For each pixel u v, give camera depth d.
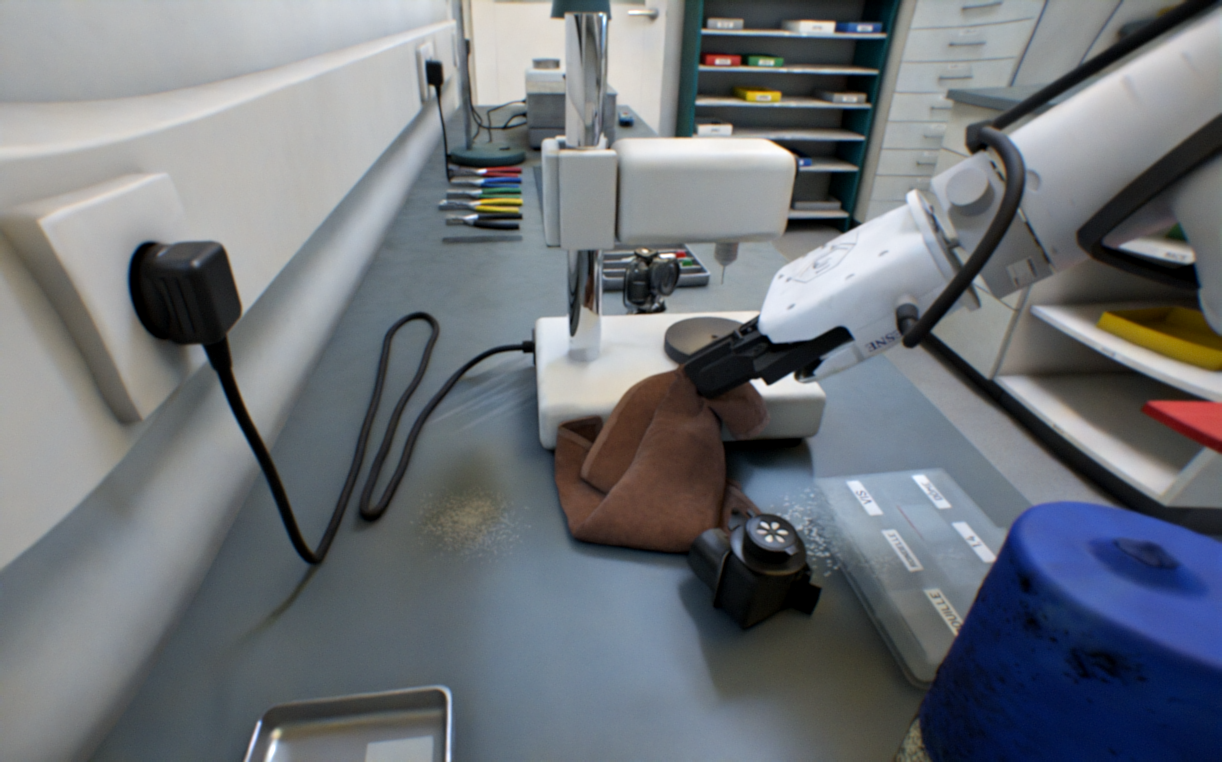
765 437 0.496
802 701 0.322
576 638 0.353
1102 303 1.862
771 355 0.379
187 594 0.385
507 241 0.926
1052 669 0.173
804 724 0.312
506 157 1.320
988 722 0.196
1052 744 0.182
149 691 0.322
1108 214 0.279
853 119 3.330
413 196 1.124
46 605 0.287
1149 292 1.864
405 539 0.416
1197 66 0.273
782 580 0.347
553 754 0.298
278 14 0.573
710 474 0.428
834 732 0.308
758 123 3.426
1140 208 0.286
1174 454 1.643
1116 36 3.432
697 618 0.366
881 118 3.134
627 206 0.438
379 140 0.741
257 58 0.521
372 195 0.908
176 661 0.336
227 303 0.271
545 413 0.464
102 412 0.244
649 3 2.906
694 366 0.439
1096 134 0.284
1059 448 1.804
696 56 2.956
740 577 0.341
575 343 0.512
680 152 0.429
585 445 0.470
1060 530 0.186
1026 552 0.179
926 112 3.075
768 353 0.385
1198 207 0.260
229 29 0.477
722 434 0.489
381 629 0.356
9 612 0.274
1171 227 1.644
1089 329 1.711
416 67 1.020
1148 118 0.276
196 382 0.407
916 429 0.532
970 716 0.202
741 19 3.148
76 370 0.233
